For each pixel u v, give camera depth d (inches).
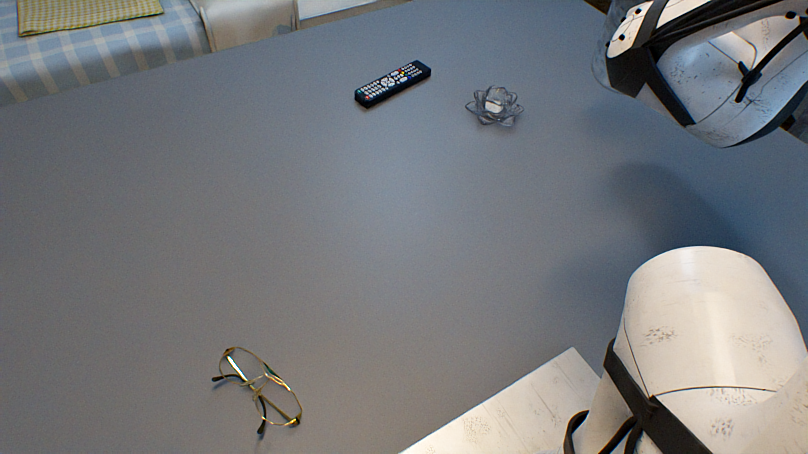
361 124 40.33
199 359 27.57
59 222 33.01
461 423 25.37
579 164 38.45
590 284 31.66
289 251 32.31
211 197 34.89
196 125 39.46
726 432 10.35
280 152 37.95
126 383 26.59
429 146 39.03
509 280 31.61
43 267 30.82
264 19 55.57
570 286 31.51
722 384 11.34
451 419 26.10
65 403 25.82
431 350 28.45
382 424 25.80
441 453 24.44
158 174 36.04
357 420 25.88
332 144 38.73
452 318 29.77
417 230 33.80
